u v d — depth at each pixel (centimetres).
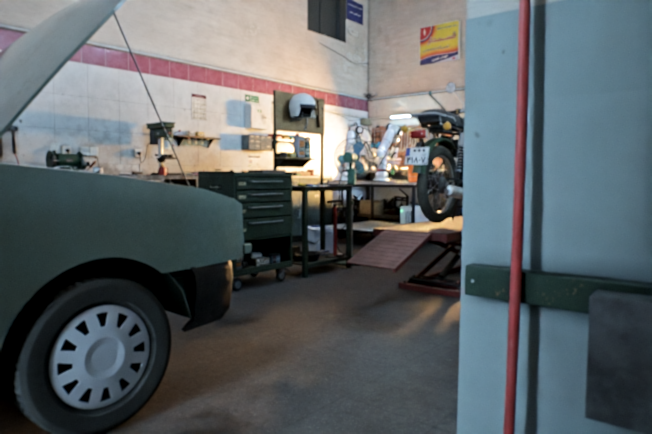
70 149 485.5
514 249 107.9
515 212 107.6
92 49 500.8
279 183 411.1
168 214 182.6
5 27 438.2
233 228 211.7
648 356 90.4
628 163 98.8
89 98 501.2
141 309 176.9
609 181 101.2
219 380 216.4
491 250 118.0
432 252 592.8
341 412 187.0
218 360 240.3
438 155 382.3
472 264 118.6
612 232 101.3
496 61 114.8
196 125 601.3
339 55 804.1
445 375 222.3
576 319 106.6
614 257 101.3
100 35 507.4
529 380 113.8
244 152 660.8
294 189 441.9
